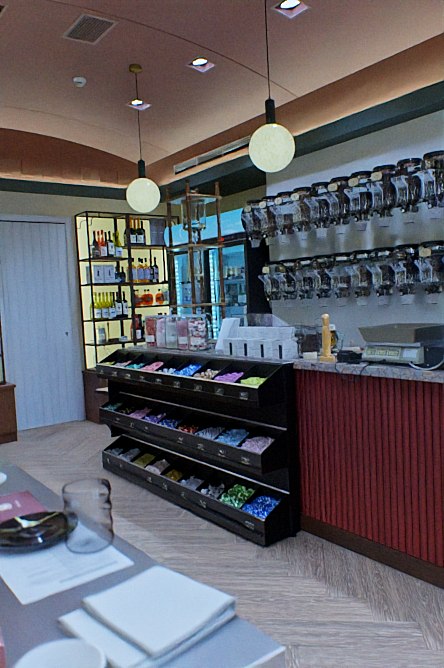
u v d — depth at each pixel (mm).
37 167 6296
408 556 2519
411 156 4064
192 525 3210
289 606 2322
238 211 5300
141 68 4630
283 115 5075
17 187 5797
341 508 2823
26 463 4676
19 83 4882
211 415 3454
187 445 3345
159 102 5328
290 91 4840
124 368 3949
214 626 668
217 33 4087
